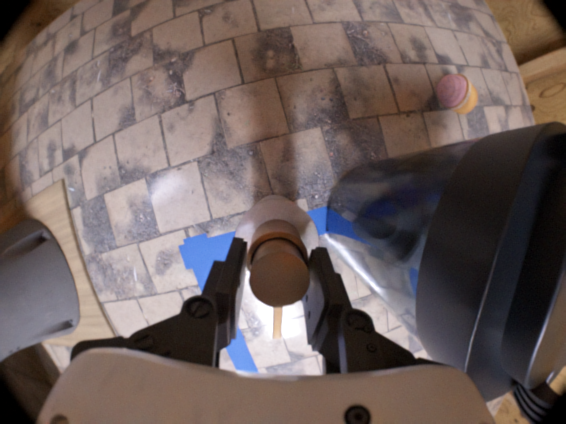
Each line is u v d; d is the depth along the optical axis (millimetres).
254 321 305
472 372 58
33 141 250
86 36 238
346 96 282
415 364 58
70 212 271
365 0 266
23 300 169
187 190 282
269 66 272
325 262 97
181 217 285
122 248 283
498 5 323
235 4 257
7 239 183
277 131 282
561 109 287
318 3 264
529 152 50
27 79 230
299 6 263
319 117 283
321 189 293
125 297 291
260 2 259
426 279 87
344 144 289
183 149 277
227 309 74
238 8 258
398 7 269
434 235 87
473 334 55
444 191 90
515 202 51
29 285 186
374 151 292
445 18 274
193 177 281
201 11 254
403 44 278
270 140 283
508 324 55
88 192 271
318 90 279
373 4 267
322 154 288
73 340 282
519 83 296
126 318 294
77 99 253
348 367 53
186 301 67
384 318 318
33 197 252
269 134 282
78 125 258
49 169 260
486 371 59
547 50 250
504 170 59
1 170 244
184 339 54
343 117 285
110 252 283
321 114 283
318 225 296
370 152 292
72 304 259
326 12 266
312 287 97
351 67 278
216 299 73
